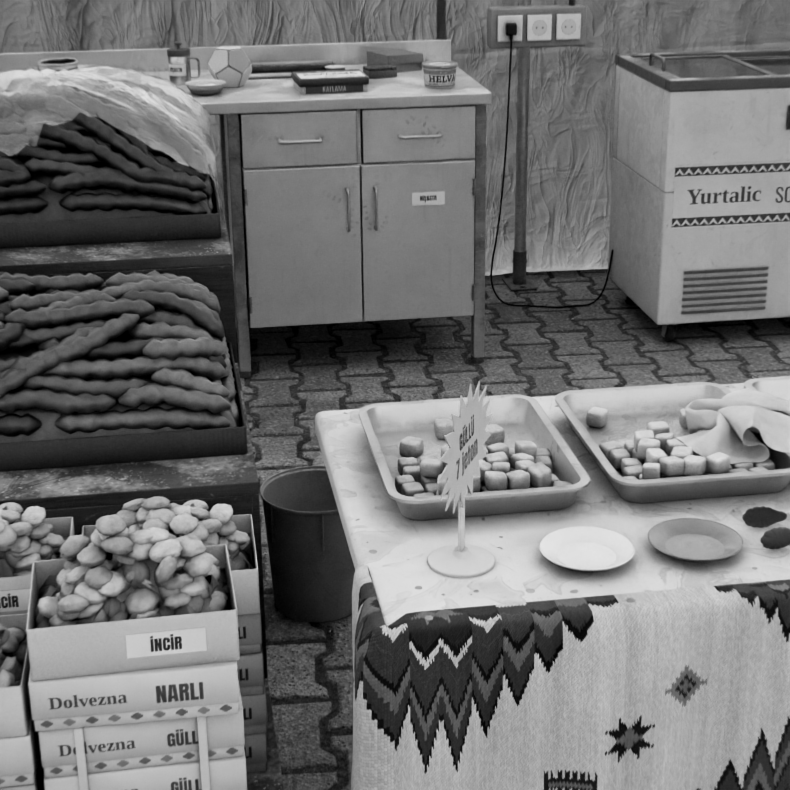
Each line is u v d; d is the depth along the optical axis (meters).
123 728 1.733
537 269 5.596
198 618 1.696
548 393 4.482
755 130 4.612
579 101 5.388
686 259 4.727
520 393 4.477
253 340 4.971
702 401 2.161
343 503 2.023
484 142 4.476
